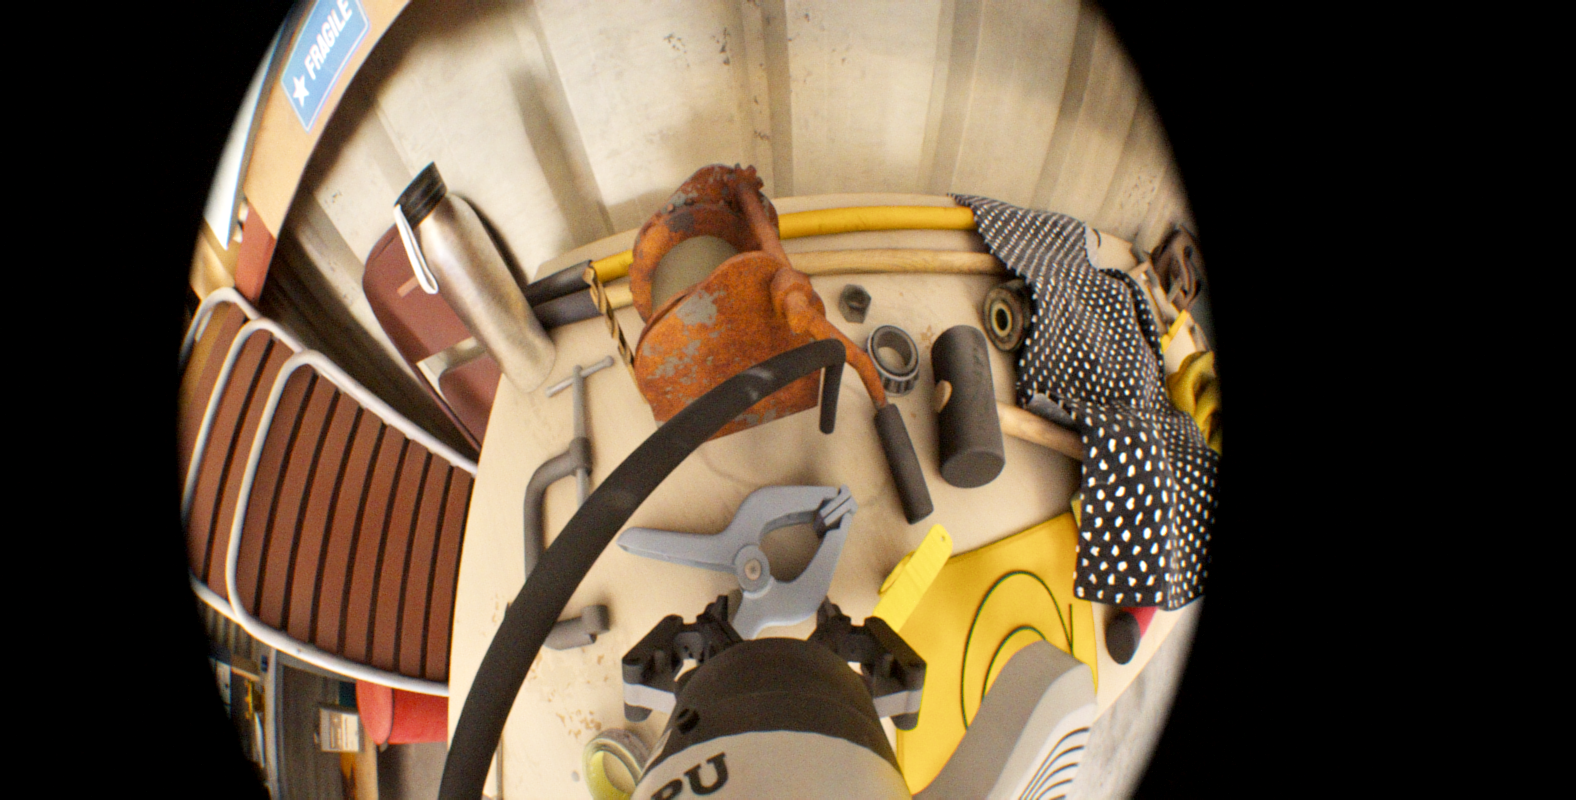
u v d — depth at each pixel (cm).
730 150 40.5
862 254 30.2
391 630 39.5
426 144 31.7
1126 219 24.4
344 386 37.9
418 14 17.2
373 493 42.8
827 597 19.5
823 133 37.3
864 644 14.5
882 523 22.2
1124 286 16.5
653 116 36.5
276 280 34.2
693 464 27.6
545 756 19.5
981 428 17.5
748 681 7.1
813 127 36.9
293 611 21.6
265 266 17.2
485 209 43.2
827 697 6.2
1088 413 12.6
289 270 35.7
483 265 24.3
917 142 35.3
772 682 6.9
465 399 72.5
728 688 7.1
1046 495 18.4
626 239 43.6
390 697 55.9
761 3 26.6
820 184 43.5
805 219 33.8
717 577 23.5
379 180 32.5
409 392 79.2
